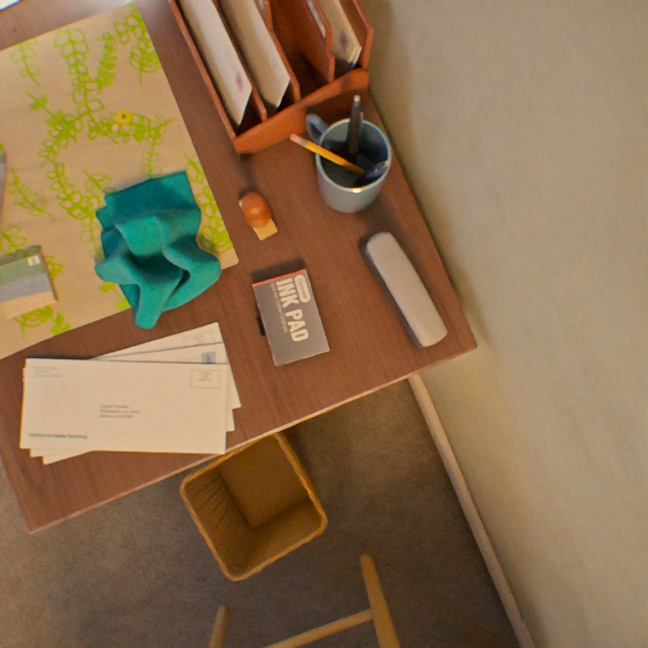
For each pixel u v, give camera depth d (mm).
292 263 718
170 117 731
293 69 728
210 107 733
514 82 423
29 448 699
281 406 704
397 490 1432
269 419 703
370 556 1409
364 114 734
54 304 711
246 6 647
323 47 603
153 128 729
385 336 712
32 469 697
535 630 1210
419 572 1417
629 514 527
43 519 692
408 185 728
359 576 1416
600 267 409
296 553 1419
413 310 662
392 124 761
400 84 668
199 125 732
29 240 717
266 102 695
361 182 671
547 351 561
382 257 660
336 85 646
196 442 694
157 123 730
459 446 1216
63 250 717
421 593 1413
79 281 714
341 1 619
